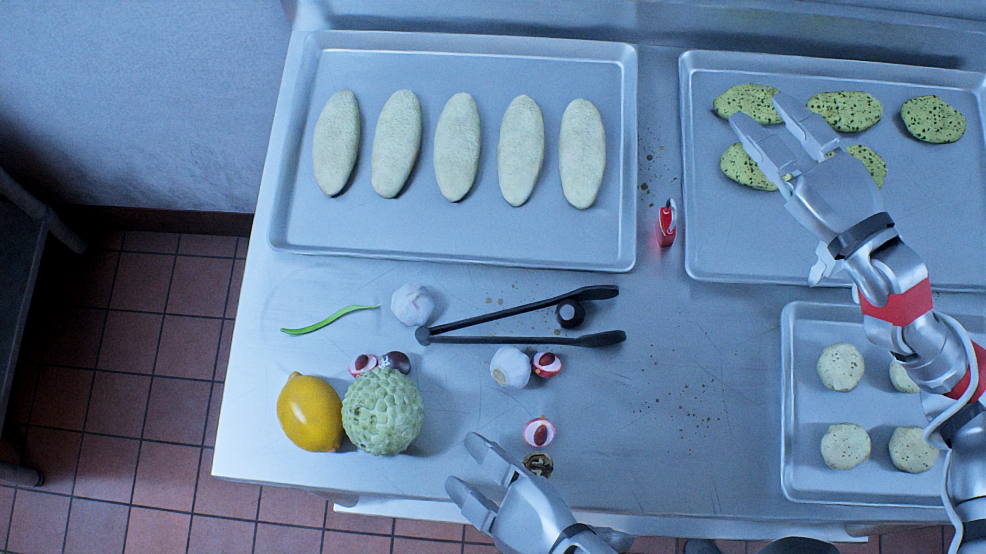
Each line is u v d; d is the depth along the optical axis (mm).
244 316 1068
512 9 1132
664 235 1041
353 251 1070
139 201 1928
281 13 1218
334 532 1837
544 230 1091
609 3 1102
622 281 1064
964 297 1038
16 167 1793
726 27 1124
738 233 1079
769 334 1033
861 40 1113
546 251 1081
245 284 1083
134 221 2043
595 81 1164
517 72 1173
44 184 1873
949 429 810
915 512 949
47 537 1847
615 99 1153
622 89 1157
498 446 925
